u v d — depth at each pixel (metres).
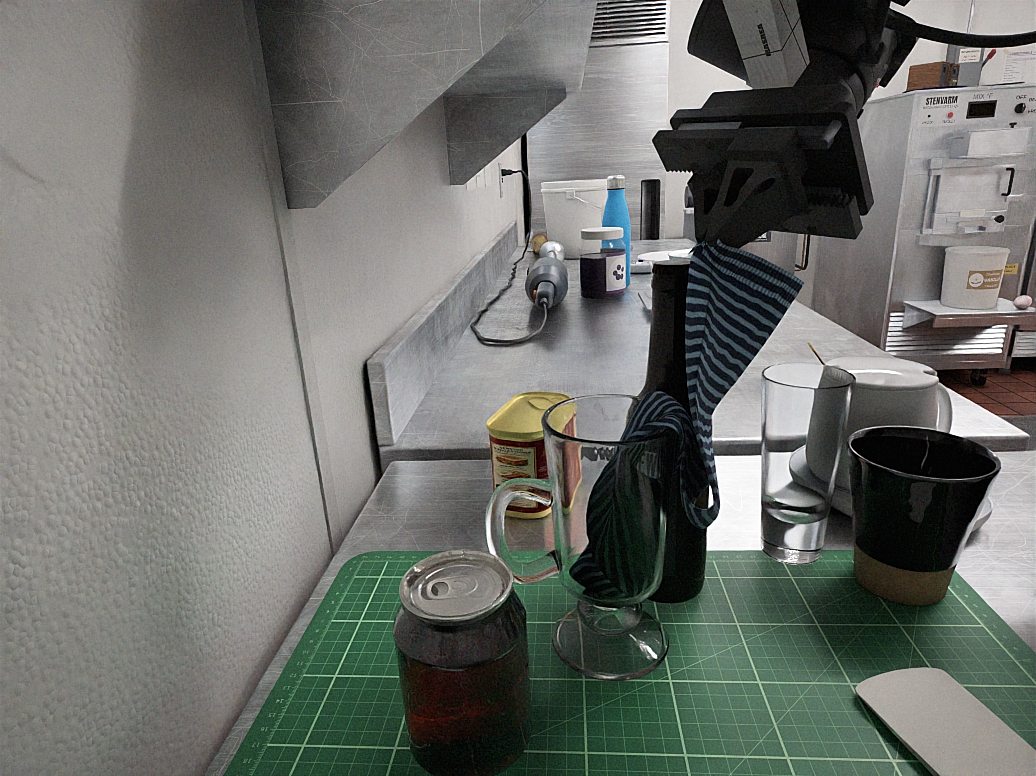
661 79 3.085
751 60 0.351
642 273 1.772
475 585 0.306
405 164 0.909
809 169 0.350
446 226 1.206
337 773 0.325
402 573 0.486
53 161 0.285
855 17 0.348
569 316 1.311
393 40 0.470
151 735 0.341
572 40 0.753
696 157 0.370
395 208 0.851
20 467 0.264
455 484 0.626
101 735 0.305
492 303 1.484
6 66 0.262
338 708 0.365
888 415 0.498
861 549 0.433
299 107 0.490
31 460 0.269
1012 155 2.793
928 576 0.409
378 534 0.546
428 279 1.040
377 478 0.744
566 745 0.333
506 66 0.913
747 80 0.395
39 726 0.270
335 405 0.617
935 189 2.989
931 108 2.881
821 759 0.318
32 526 0.269
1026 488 0.562
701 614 0.424
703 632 0.408
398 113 0.486
